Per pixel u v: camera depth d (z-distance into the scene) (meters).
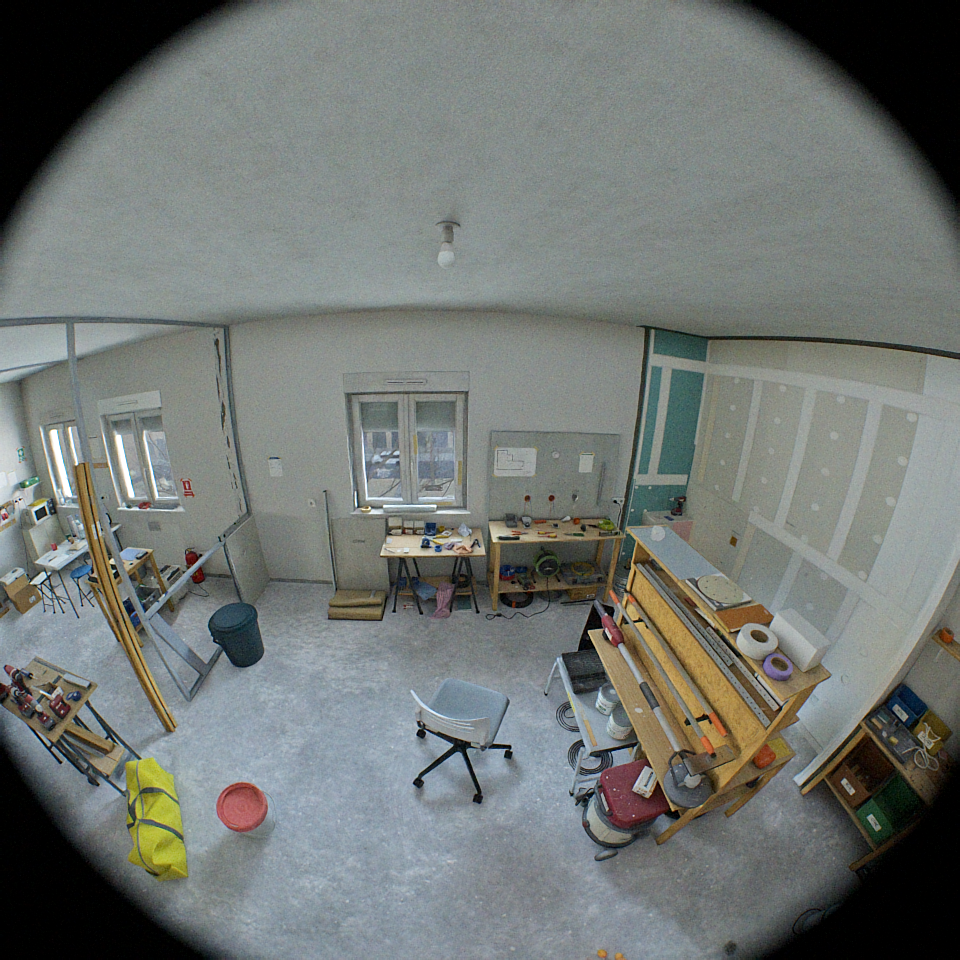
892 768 0.926
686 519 3.674
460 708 1.977
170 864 0.784
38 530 2.680
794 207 0.506
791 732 1.862
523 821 1.593
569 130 0.463
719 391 3.189
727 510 3.133
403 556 3.172
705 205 0.649
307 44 0.214
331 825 1.452
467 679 2.719
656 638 1.734
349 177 0.636
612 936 0.857
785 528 2.383
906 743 0.830
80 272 0.650
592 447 3.535
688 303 1.814
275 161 0.502
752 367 2.688
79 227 0.412
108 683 1.862
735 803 1.377
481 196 0.785
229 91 0.256
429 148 0.545
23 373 2.029
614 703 1.817
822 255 0.676
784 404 2.360
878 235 0.427
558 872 1.268
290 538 3.612
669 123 0.382
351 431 3.399
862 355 1.557
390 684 2.609
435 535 3.560
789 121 0.260
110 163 0.276
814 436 2.076
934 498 1.098
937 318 0.625
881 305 0.815
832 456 1.915
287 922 0.810
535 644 3.133
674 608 1.672
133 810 0.872
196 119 0.287
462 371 3.221
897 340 1.120
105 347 2.348
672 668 1.621
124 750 1.279
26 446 2.592
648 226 0.864
